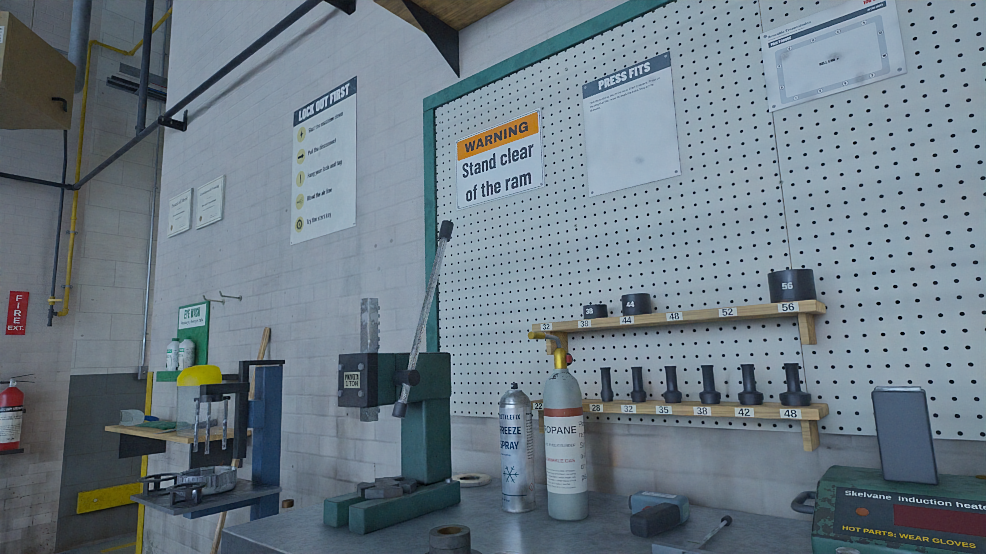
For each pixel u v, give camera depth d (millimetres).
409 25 1777
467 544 764
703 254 1070
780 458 971
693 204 1093
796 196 975
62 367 3803
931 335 836
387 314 1701
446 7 1510
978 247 811
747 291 1011
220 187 2536
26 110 3160
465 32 1604
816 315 936
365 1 1954
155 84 4202
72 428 3804
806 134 975
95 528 3834
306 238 2040
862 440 898
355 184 1875
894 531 640
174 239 2865
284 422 2013
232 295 2381
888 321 872
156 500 1410
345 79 1985
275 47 2358
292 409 1988
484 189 1455
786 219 981
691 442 1072
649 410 1005
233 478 1501
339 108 1986
